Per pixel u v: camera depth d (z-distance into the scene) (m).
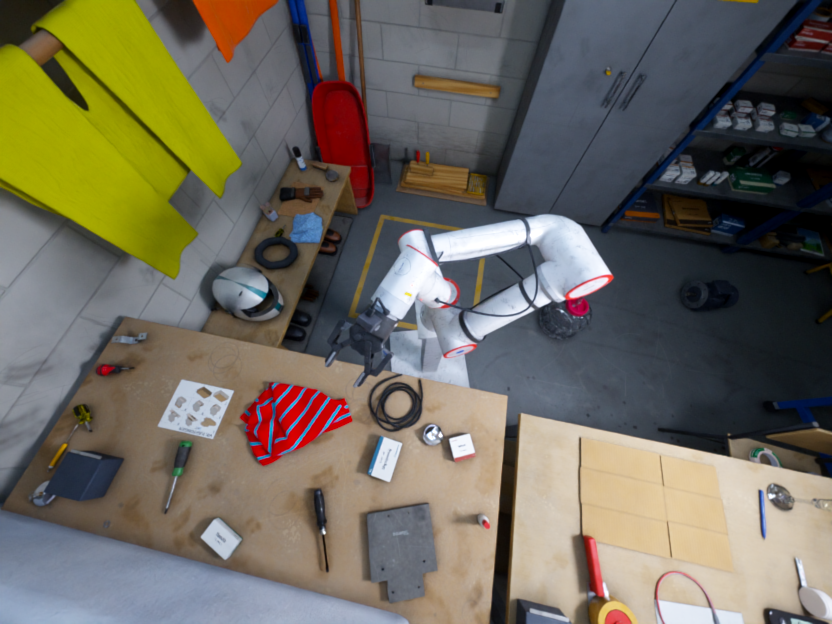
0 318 0.863
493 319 0.879
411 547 0.865
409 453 0.981
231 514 0.906
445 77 2.063
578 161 1.958
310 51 1.930
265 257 1.803
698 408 1.919
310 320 2.100
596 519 0.909
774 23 1.240
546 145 1.904
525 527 0.904
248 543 0.878
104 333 1.143
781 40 1.278
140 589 0.694
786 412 1.917
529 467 0.969
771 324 2.163
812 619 0.815
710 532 0.900
